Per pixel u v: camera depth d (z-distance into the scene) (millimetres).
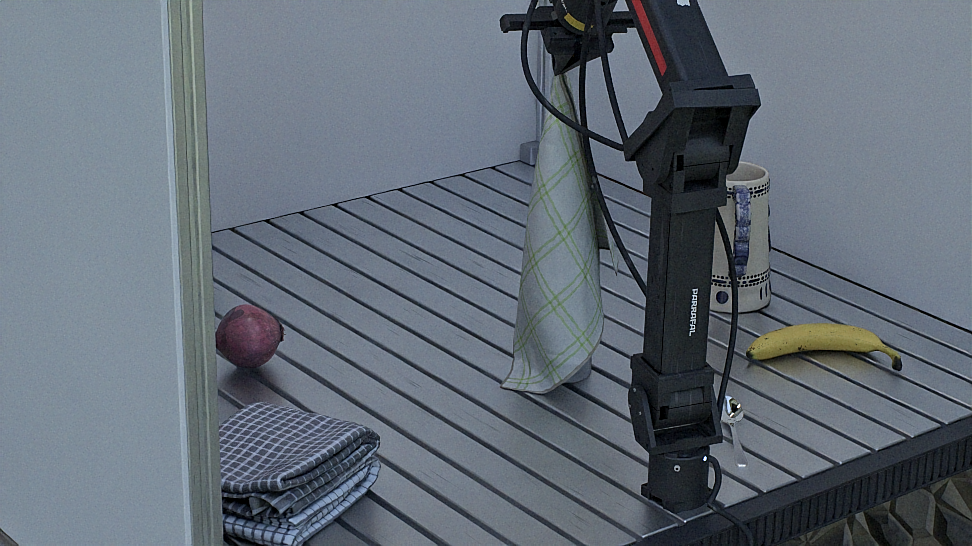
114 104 1693
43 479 1984
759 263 2621
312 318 2598
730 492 2193
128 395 1792
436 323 2589
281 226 2891
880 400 2402
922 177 2595
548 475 2223
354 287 2692
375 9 2914
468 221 2919
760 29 2767
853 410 2386
